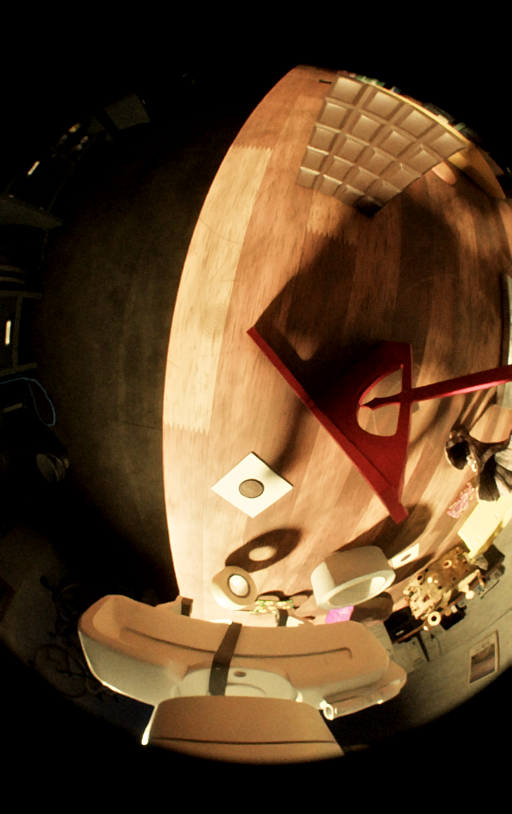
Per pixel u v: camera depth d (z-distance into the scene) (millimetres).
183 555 210
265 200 108
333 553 224
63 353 850
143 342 894
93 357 885
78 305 779
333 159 63
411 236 117
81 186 438
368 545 226
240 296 133
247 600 181
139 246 728
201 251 120
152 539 1303
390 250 123
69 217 535
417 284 133
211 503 185
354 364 153
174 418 157
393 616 1561
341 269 130
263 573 228
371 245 122
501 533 1041
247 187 102
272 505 189
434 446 185
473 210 89
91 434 1017
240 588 204
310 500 190
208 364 147
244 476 176
